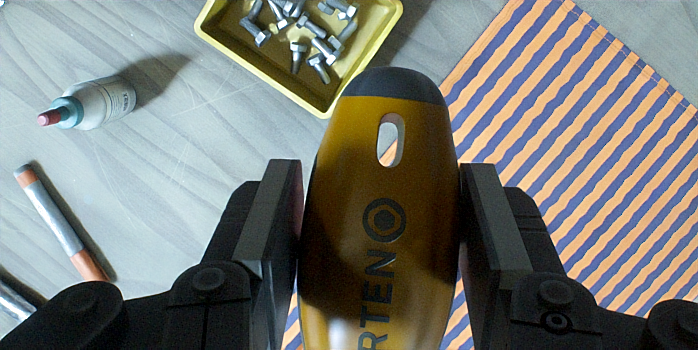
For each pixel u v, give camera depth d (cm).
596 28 41.6
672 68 41.6
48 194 48.0
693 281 44.4
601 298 45.4
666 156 42.8
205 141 46.3
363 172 10.5
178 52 45.1
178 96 45.8
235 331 7.4
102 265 49.5
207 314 7.7
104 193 48.1
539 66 42.5
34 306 49.9
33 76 46.7
